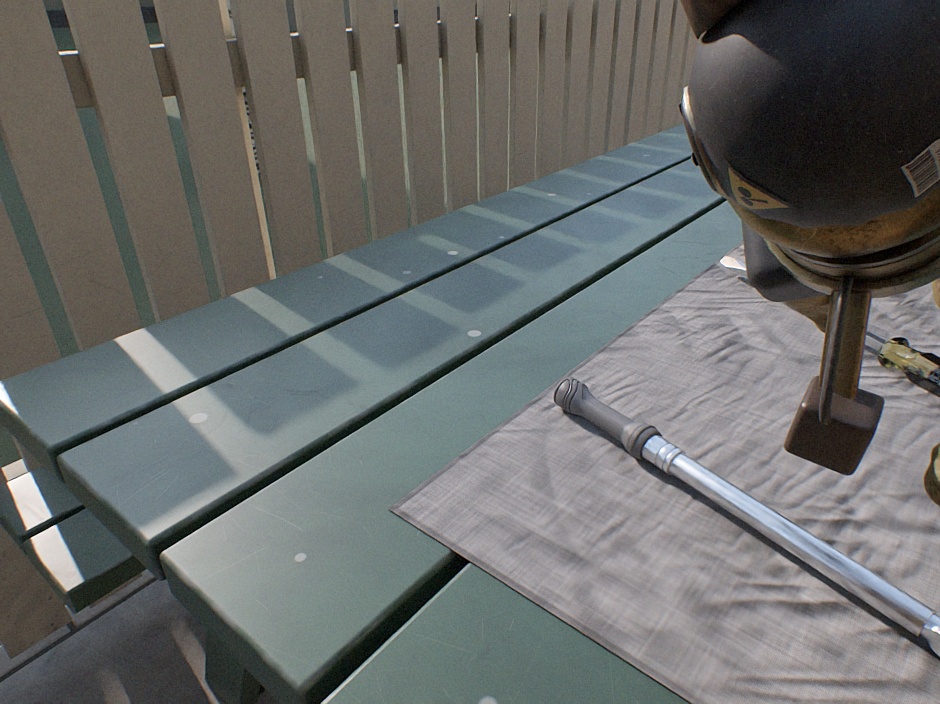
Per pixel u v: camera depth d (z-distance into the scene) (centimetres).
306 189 125.1
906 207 16.3
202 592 36.0
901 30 13.5
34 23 85.7
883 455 44.4
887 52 13.6
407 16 131.3
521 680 31.0
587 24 179.3
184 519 41.0
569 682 30.8
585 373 54.5
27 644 110.5
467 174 159.8
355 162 132.2
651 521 39.6
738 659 31.6
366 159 136.0
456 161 155.3
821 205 16.0
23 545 81.5
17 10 84.0
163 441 48.1
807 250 20.6
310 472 44.5
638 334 60.2
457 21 142.1
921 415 48.2
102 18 91.3
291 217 124.4
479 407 50.7
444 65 144.7
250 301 69.1
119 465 45.8
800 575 35.8
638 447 43.4
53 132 90.8
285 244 125.2
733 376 53.5
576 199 97.8
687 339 59.1
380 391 53.1
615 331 61.0
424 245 82.4
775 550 37.4
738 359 55.8
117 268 102.7
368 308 68.2
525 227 87.4
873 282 22.5
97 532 80.7
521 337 60.5
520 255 78.6
